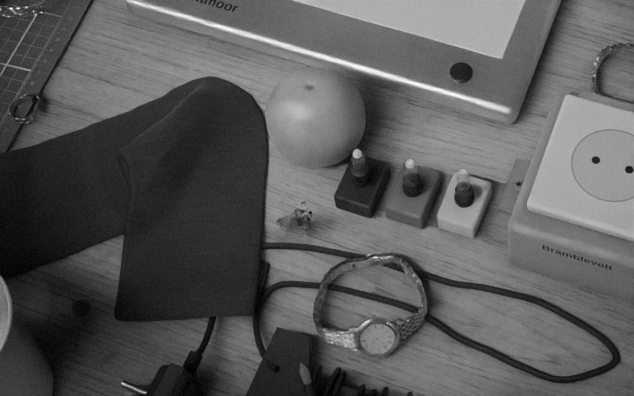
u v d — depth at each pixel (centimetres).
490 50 83.8
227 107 83.3
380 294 75.3
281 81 78.4
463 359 72.4
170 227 78.4
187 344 73.6
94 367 72.9
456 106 82.3
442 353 72.7
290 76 78.1
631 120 75.2
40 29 88.7
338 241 77.6
